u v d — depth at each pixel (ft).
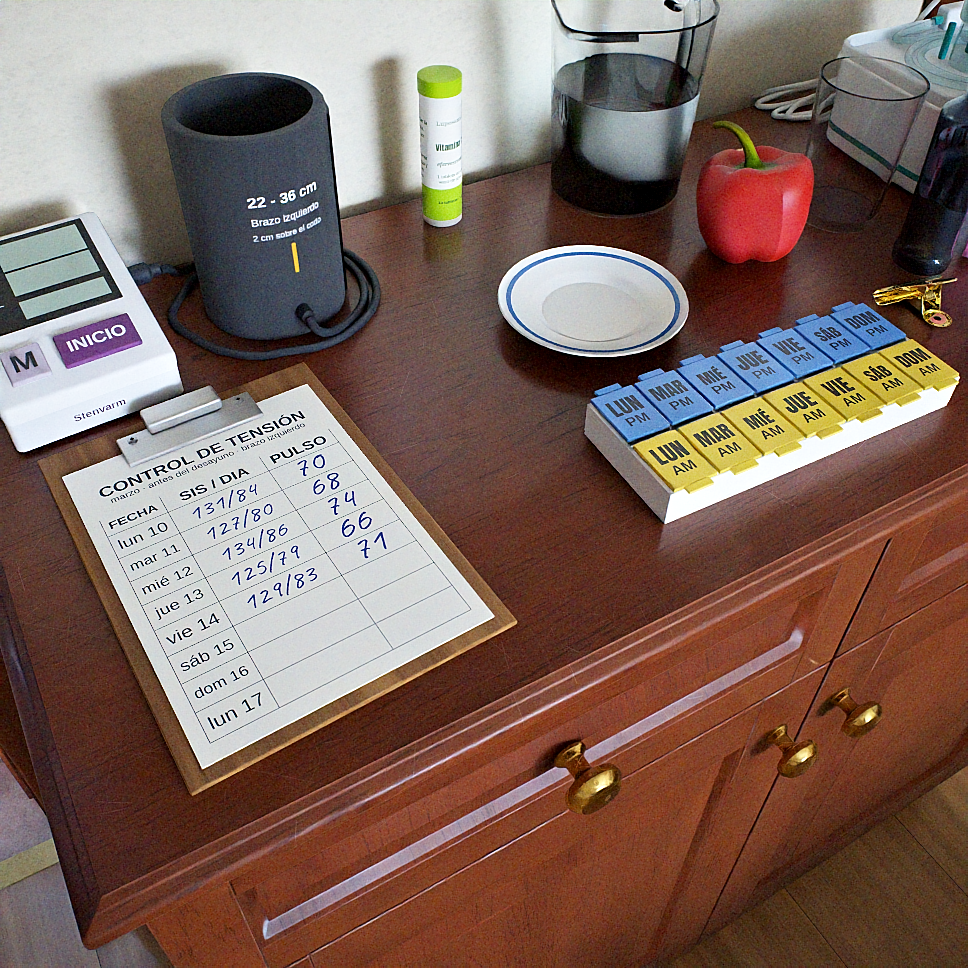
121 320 1.832
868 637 2.201
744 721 2.130
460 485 1.737
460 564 1.595
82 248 1.920
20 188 2.022
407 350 2.011
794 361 1.859
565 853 2.143
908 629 2.325
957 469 1.777
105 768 1.344
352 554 1.604
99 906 1.216
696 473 1.642
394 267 2.227
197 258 1.956
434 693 1.434
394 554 1.605
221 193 1.788
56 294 1.850
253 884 1.445
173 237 2.269
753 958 3.713
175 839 1.274
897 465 1.782
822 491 1.733
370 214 2.392
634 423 1.730
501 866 1.933
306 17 2.100
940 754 3.557
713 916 3.301
